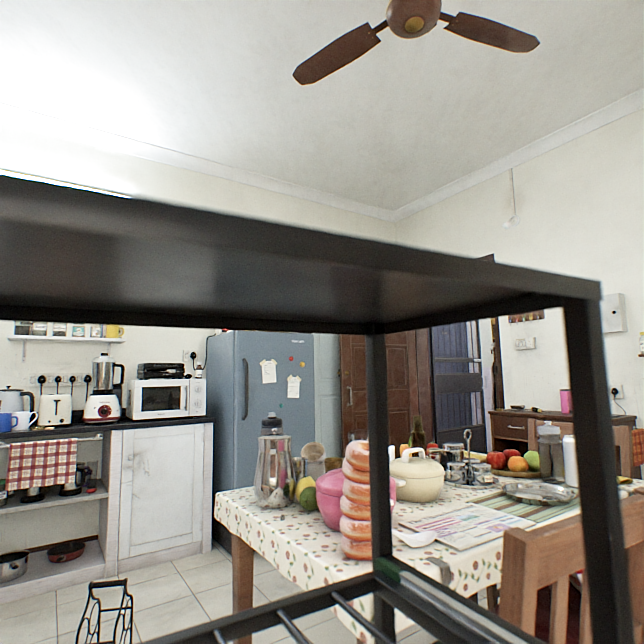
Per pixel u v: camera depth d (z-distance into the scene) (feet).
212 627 1.547
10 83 8.084
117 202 0.616
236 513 3.847
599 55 7.646
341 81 8.197
